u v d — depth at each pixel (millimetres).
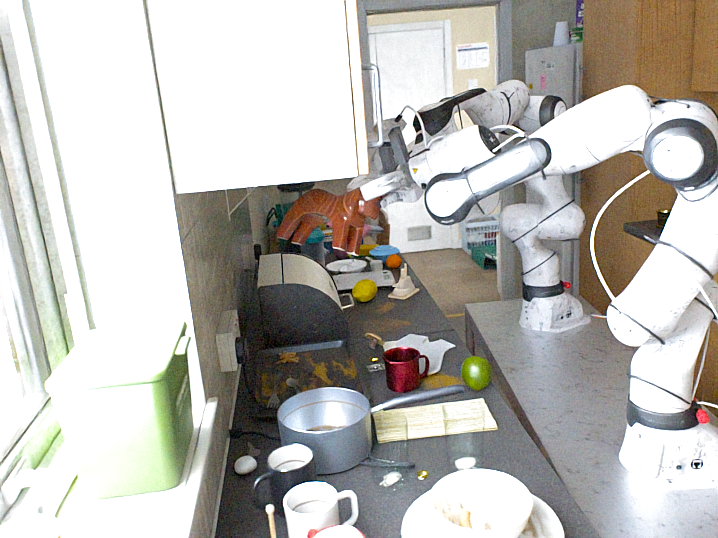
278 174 1057
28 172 934
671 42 2682
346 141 1055
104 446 852
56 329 975
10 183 894
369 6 3792
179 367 938
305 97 1029
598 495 1224
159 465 871
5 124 875
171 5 972
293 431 1175
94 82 969
